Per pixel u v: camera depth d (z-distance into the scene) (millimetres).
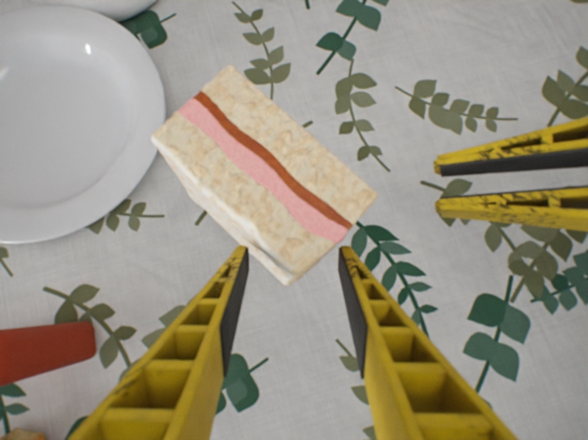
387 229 343
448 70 379
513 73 379
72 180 341
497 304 329
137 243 337
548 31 390
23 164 344
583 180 355
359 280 130
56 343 256
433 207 348
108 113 356
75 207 314
